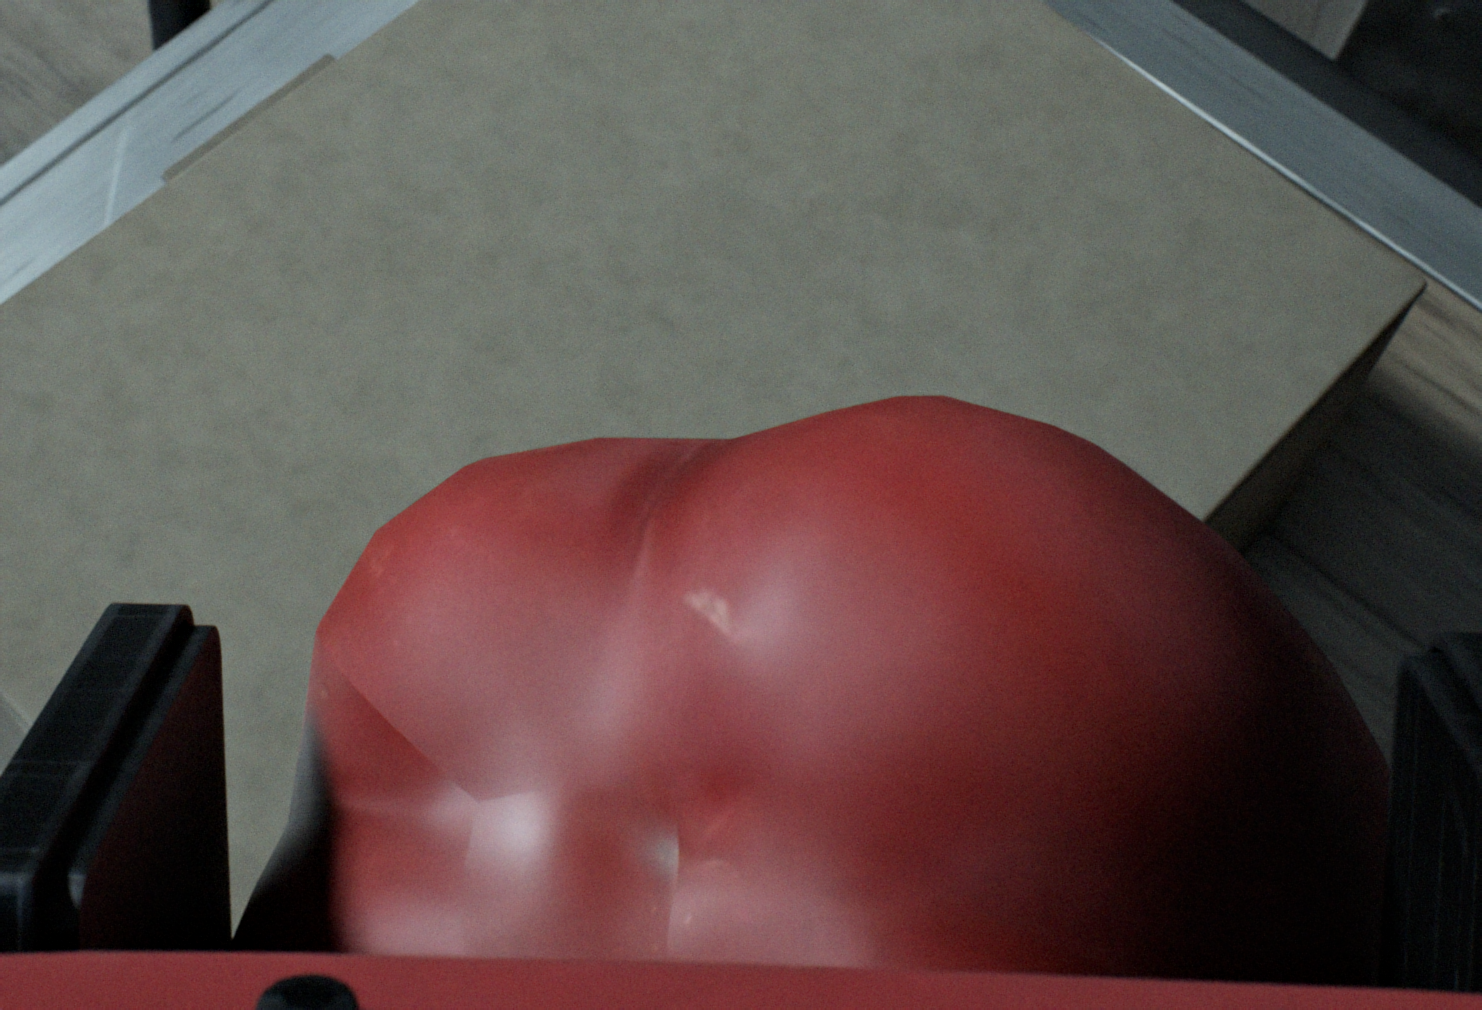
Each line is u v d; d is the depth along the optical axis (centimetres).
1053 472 16.3
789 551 15.7
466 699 16.2
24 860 13.3
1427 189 51.9
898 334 39.8
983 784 14.8
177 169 44.3
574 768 15.7
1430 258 50.9
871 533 15.6
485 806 15.8
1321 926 16.2
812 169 41.6
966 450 16.2
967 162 41.9
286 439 38.1
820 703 15.1
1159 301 40.4
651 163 41.5
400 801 16.2
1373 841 17.0
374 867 15.9
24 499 37.2
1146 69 53.4
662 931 15.1
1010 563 15.4
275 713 35.4
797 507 15.9
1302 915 16.0
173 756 15.6
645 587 16.2
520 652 16.2
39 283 39.5
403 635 16.6
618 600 16.3
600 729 15.8
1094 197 41.6
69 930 13.3
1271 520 46.6
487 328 39.4
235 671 35.8
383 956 10.1
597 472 17.6
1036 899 14.8
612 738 15.8
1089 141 42.3
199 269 39.8
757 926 14.9
